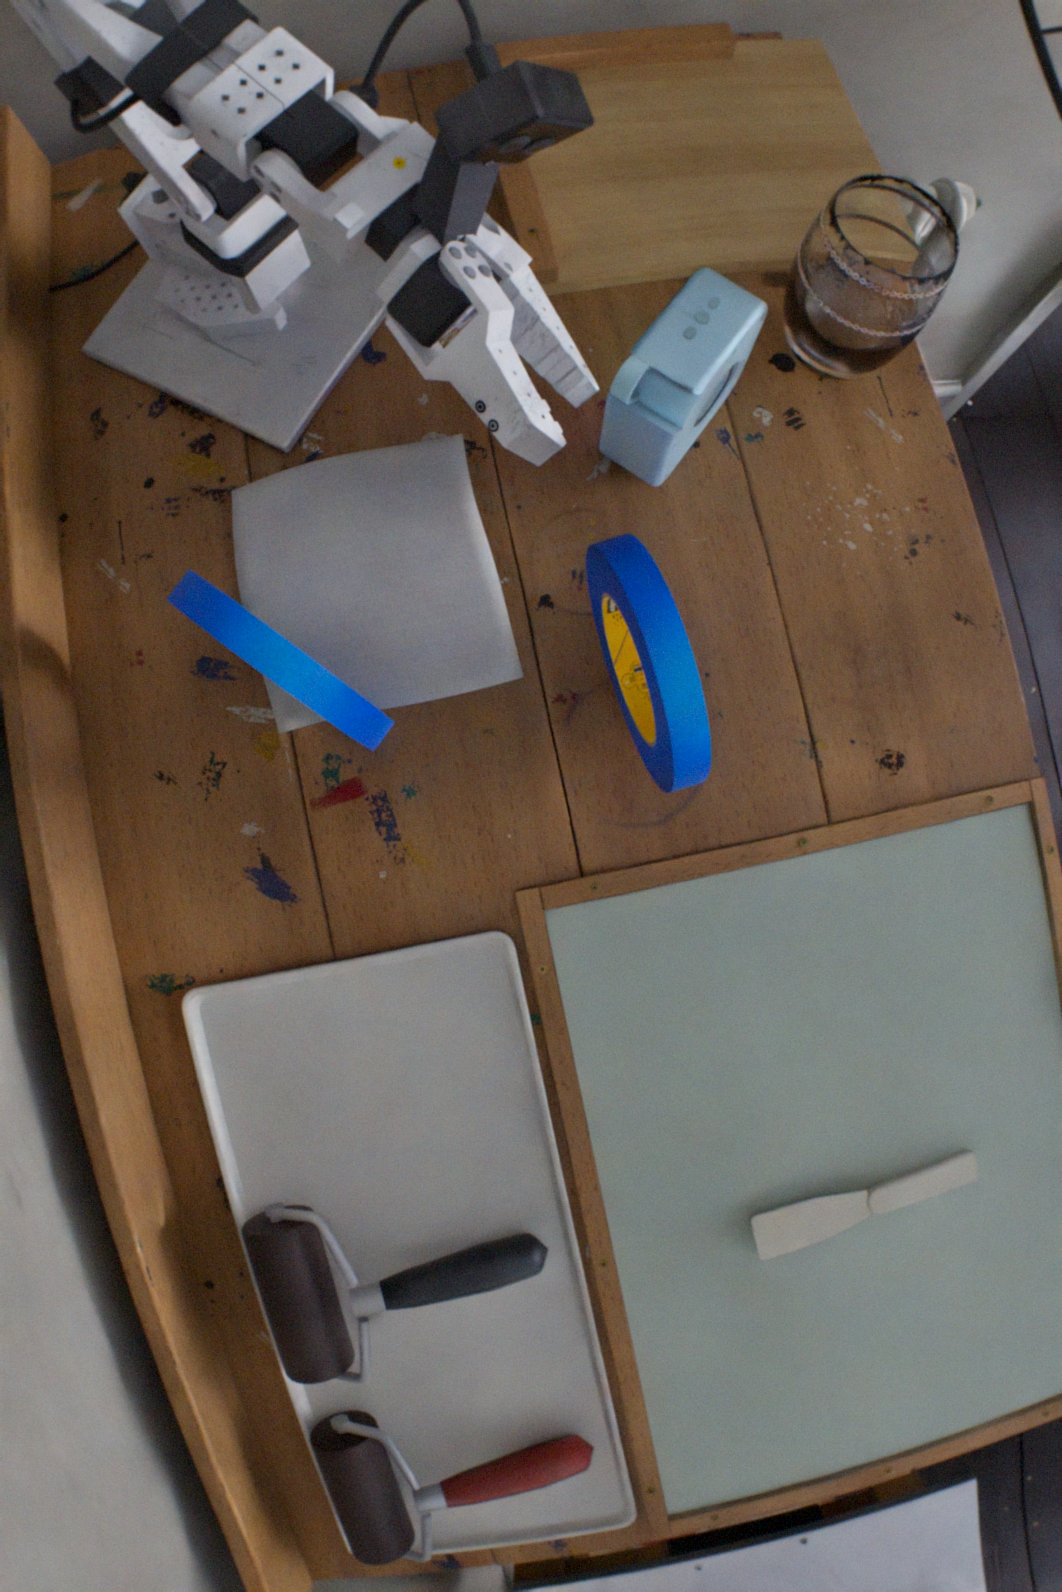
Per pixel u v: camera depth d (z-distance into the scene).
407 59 0.516
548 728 0.480
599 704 0.481
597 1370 0.462
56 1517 0.317
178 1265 0.447
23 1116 0.406
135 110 0.301
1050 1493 1.306
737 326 0.386
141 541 0.485
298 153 0.270
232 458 0.487
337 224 0.279
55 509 0.484
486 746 0.480
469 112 0.244
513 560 0.484
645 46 0.468
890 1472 0.455
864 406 0.487
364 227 0.286
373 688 0.481
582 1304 0.464
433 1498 0.417
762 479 0.486
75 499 0.487
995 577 1.372
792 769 0.479
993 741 0.480
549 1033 0.467
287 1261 0.424
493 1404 0.463
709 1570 0.479
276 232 0.391
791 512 0.485
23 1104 0.409
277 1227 0.433
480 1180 0.468
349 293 0.480
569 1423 0.462
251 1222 0.445
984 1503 1.307
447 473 0.485
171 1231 0.451
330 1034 0.472
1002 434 1.382
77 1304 0.399
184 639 0.483
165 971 0.476
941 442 0.486
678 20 0.511
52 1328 0.370
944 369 1.187
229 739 0.481
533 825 0.479
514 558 0.484
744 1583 0.478
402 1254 0.467
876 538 0.484
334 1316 0.436
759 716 0.480
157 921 0.477
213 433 0.488
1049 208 0.772
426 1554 0.418
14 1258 0.361
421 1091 0.470
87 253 0.494
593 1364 0.463
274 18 0.455
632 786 0.479
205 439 0.488
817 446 0.486
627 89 0.485
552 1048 0.467
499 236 0.313
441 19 0.484
